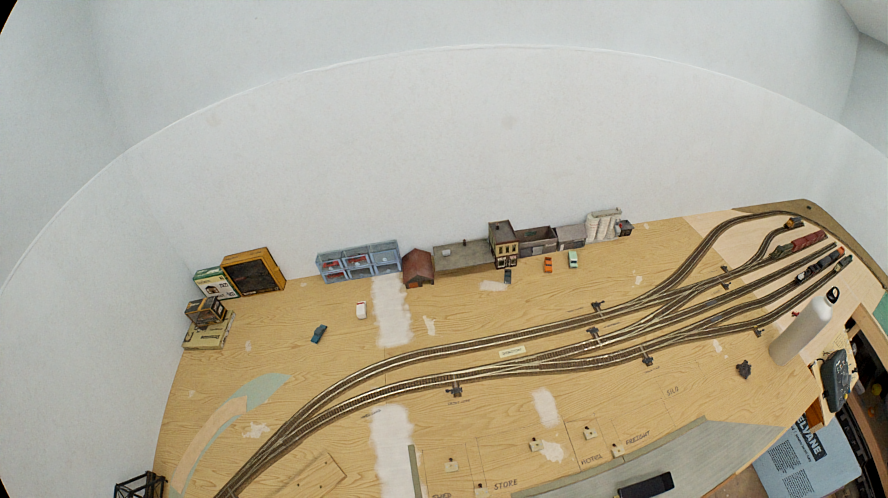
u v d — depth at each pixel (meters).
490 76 0.604
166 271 0.616
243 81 0.483
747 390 0.512
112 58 0.266
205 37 0.378
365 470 0.469
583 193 0.878
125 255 0.450
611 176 0.854
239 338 0.686
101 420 0.250
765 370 0.537
